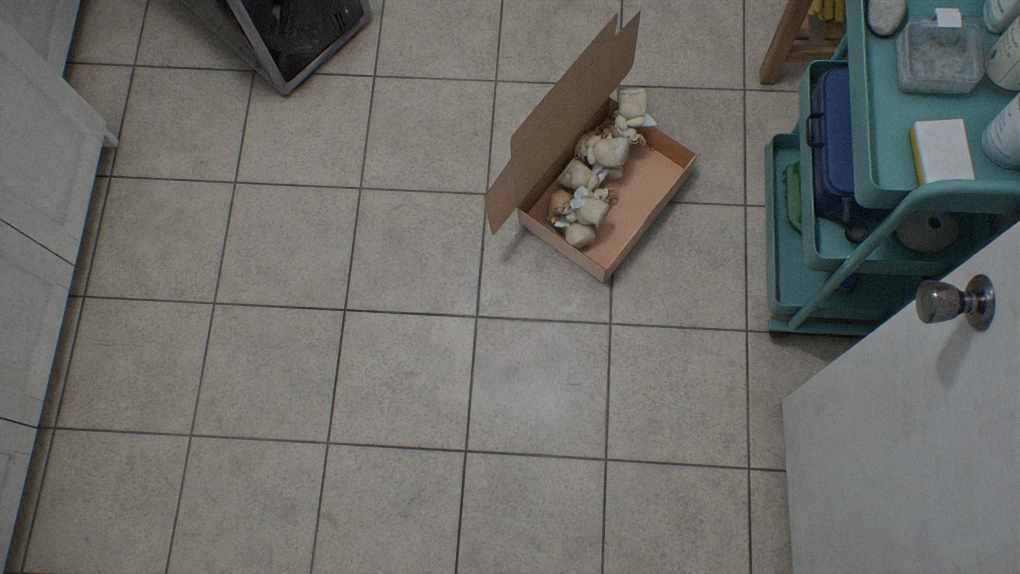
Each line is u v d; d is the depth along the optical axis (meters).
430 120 2.212
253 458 1.977
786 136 1.977
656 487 1.927
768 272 1.925
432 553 1.902
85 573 1.917
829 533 1.611
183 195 2.174
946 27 1.372
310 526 1.928
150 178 2.191
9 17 1.964
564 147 2.051
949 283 1.135
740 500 1.912
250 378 2.031
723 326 2.028
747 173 2.139
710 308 2.042
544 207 2.130
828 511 1.618
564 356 2.020
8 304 1.793
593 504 1.921
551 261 2.090
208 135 2.221
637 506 1.916
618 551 1.890
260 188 2.173
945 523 1.138
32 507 1.963
